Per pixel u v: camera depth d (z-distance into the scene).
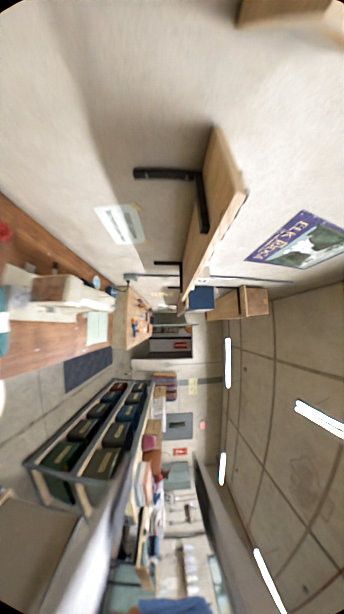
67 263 0.579
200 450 3.777
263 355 2.333
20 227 0.301
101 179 0.276
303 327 1.510
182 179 0.287
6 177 0.177
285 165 0.224
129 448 1.306
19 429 0.588
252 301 1.303
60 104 0.095
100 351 2.191
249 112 0.134
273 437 1.695
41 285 0.311
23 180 0.207
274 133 0.161
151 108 0.138
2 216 0.231
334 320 1.085
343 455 0.647
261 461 1.790
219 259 0.793
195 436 3.862
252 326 2.782
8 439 0.477
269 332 2.222
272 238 0.539
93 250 0.635
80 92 0.088
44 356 0.430
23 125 0.099
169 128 0.176
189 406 4.028
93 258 0.719
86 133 0.160
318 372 1.207
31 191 0.246
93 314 0.859
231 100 0.120
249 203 0.369
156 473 0.905
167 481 2.799
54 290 0.313
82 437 0.992
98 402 1.762
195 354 4.308
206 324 4.482
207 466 3.606
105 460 0.786
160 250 0.691
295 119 0.123
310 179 0.239
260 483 1.598
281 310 1.941
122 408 1.650
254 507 1.470
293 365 1.610
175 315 4.440
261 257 0.731
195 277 0.456
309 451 1.024
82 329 0.725
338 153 0.149
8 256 0.278
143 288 1.437
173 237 0.580
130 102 0.123
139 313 1.775
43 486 0.505
